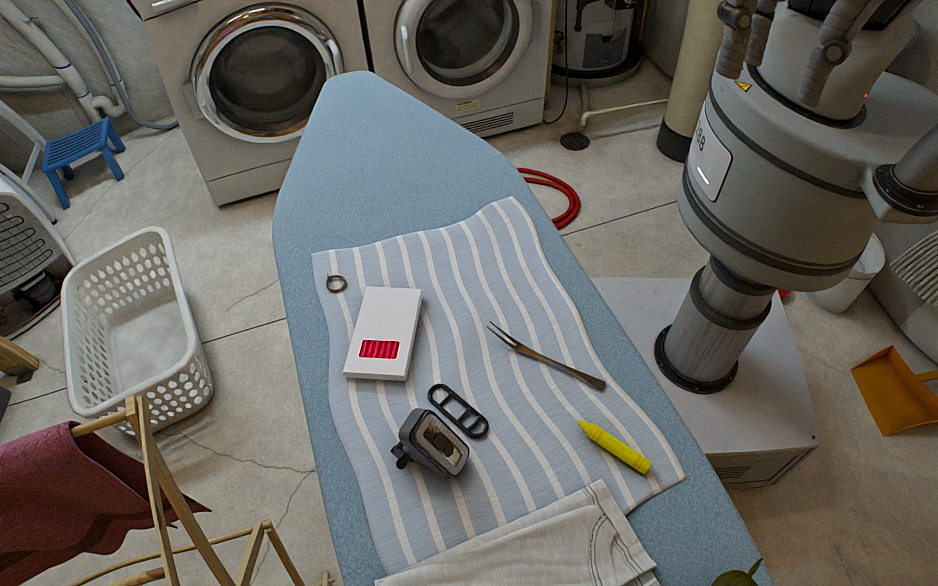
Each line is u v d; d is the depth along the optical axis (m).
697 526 0.486
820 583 1.163
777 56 0.618
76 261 1.937
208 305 1.779
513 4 1.815
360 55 1.803
